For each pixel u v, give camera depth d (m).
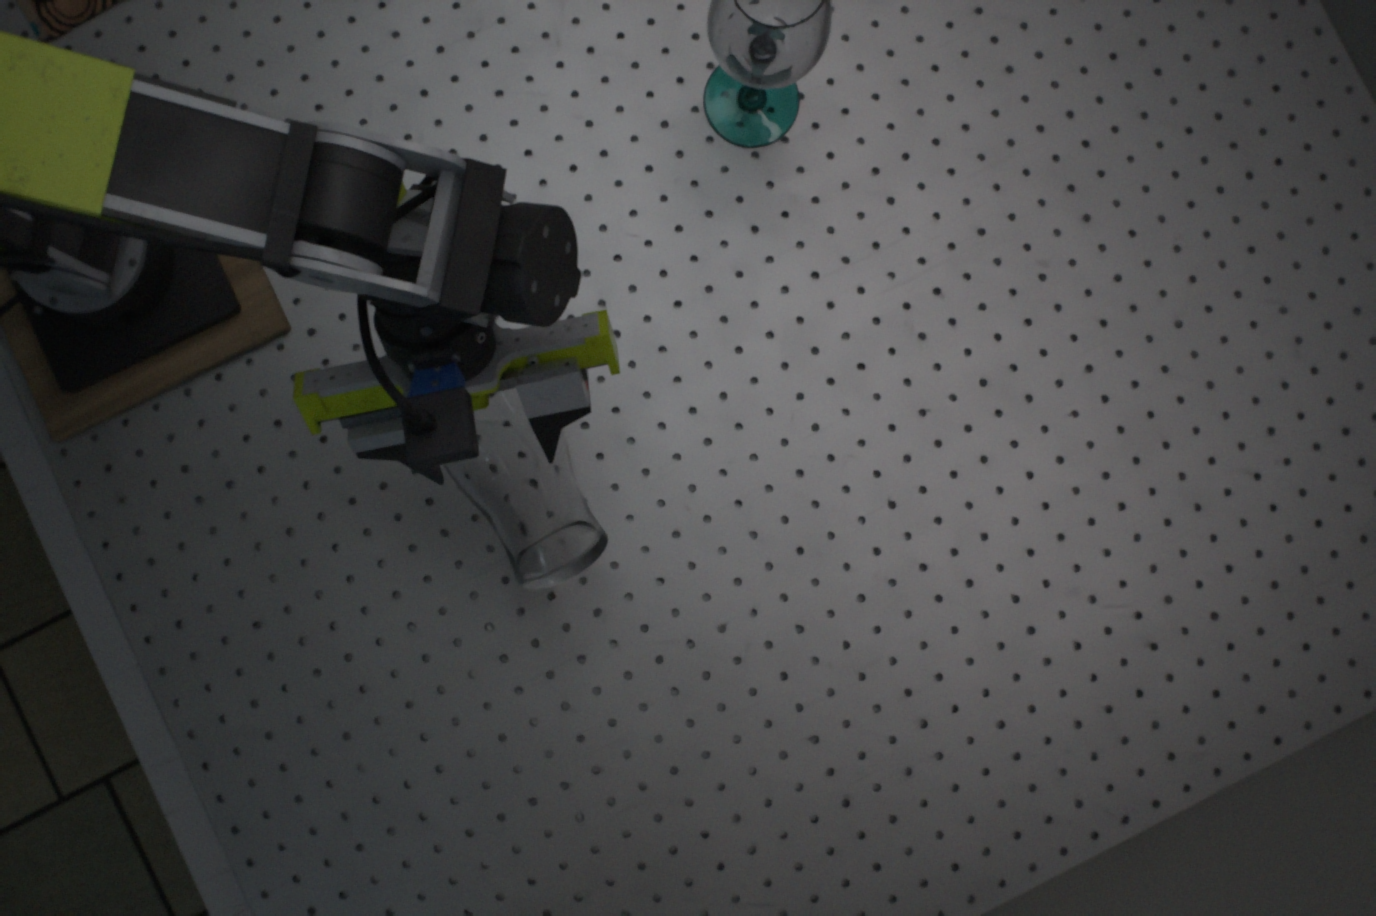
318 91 1.112
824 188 1.108
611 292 1.101
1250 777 1.069
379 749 1.073
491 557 1.084
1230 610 1.084
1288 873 0.868
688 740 1.074
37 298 1.003
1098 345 1.100
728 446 1.092
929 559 1.086
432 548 1.085
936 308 1.101
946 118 1.113
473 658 1.078
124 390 1.081
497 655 1.079
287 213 0.685
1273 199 1.109
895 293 1.102
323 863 1.066
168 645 1.078
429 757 1.072
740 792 1.072
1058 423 1.095
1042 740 1.076
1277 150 1.112
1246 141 1.113
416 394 0.781
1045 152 1.111
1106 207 1.108
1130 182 1.110
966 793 1.073
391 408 0.858
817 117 1.112
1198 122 1.114
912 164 1.110
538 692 1.077
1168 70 1.117
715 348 1.098
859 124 1.112
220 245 0.674
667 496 1.089
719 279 1.102
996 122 1.113
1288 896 0.837
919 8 1.120
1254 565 1.087
